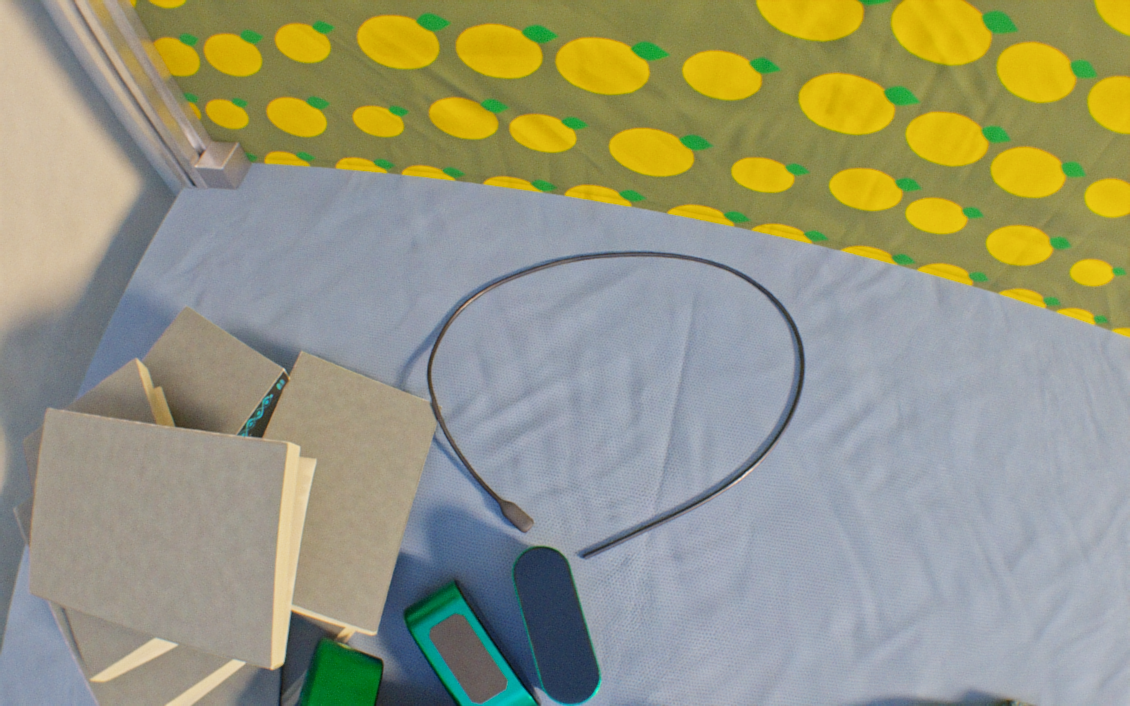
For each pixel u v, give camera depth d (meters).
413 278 0.499
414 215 0.526
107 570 0.245
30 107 0.476
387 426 0.414
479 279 0.496
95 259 0.658
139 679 0.256
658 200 0.505
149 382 0.328
